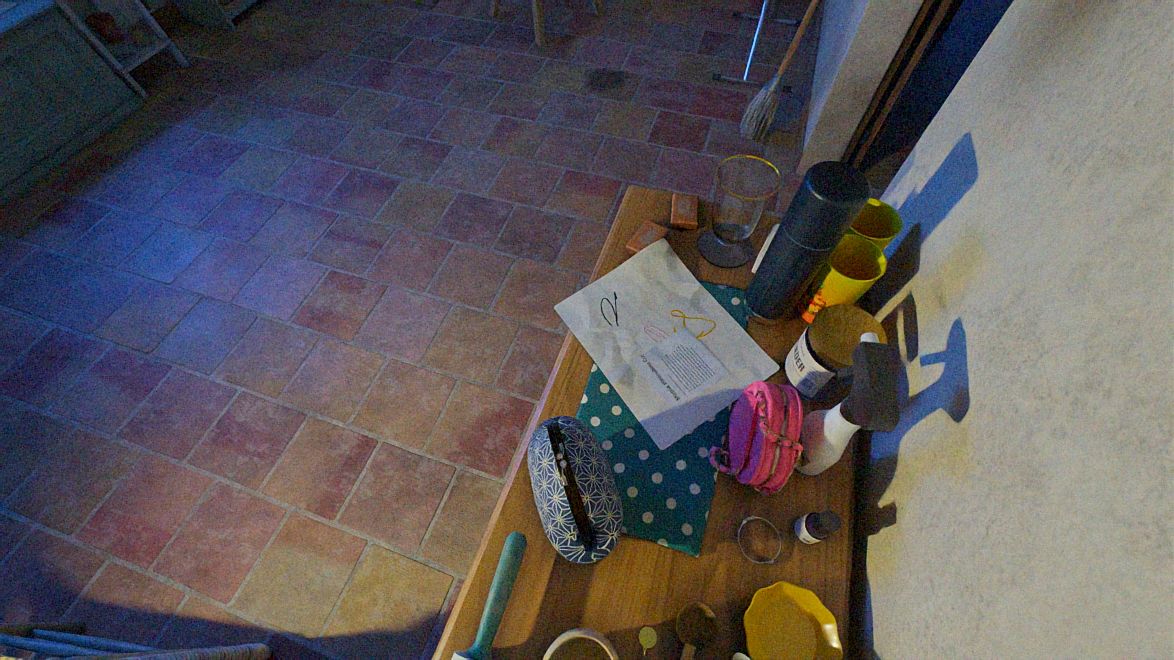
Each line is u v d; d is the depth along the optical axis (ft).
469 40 8.471
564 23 8.690
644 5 8.964
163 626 3.901
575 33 8.498
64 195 6.618
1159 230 1.017
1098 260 1.146
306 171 6.762
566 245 5.913
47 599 4.030
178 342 5.322
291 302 5.569
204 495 4.440
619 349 2.292
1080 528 1.006
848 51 5.062
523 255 5.849
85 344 5.340
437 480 4.455
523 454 2.048
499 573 1.712
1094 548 0.966
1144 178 1.088
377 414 4.815
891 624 1.555
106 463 4.621
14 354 5.293
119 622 3.923
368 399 4.903
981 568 1.241
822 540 1.837
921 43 4.831
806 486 1.945
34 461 4.655
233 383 5.039
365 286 5.662
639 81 7.684
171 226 6.264
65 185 6.718
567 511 1.508
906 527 1.620
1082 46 1.417
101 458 4.648
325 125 7.299
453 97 7.584
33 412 4.924
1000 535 1.209
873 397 1.446
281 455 4.621
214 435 4.740
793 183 6.381
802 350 1.987
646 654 1.662
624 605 1.743
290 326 5.398
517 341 5.216
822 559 1.802
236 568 4.106
